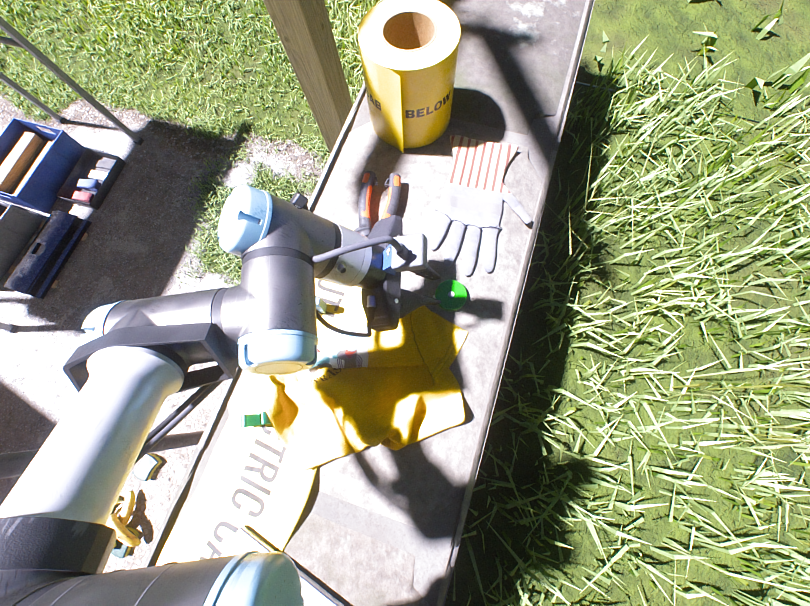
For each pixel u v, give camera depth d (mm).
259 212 280
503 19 693
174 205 1703
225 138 1808
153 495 1340
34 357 1509
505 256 553
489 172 585
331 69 856
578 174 976
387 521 462
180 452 1381
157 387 248
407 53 476
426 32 515
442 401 487
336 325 517
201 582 137
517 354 860
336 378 494
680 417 810
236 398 509
